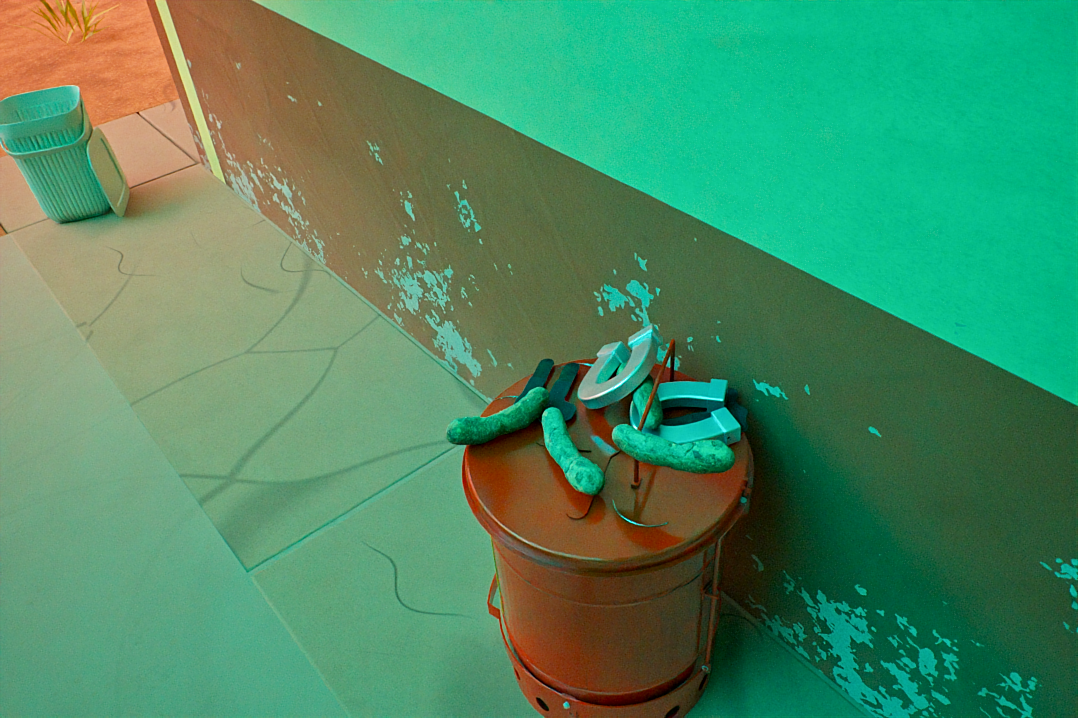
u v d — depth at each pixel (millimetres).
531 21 1107
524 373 1573
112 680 1333
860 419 972
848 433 997
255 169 2250
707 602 1094
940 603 1005
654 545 939
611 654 1069
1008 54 674
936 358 855
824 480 1066
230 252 2242
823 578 1156
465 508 1540
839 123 820
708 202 1005
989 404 831
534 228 1324
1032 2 644
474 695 1271
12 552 1538
